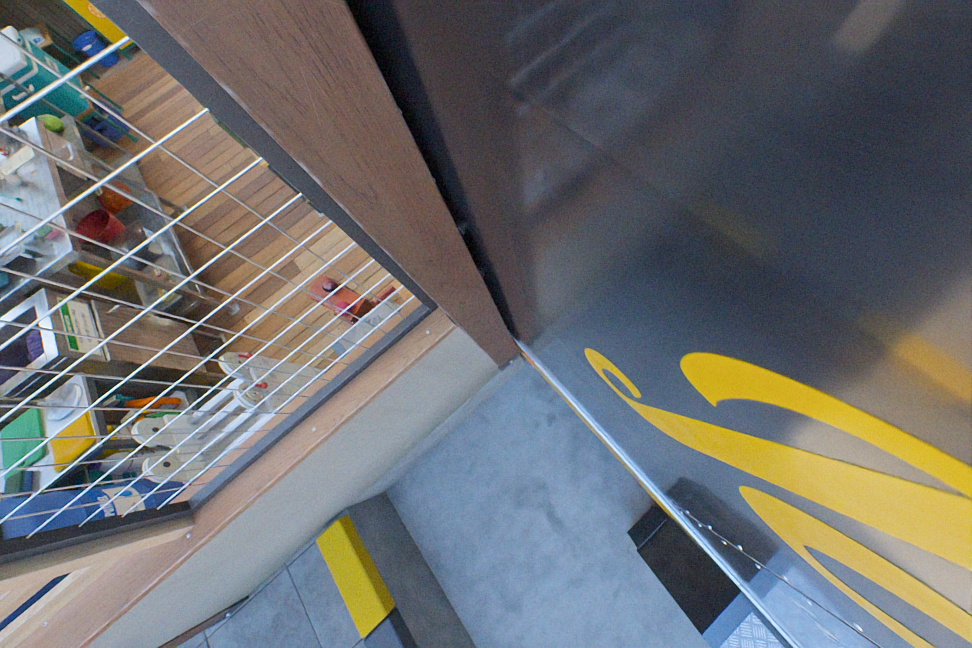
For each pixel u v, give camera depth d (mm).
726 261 181
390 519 2032
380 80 369
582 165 225
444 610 1848
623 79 154
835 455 223
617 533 1921
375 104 384
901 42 84
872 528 249
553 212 312
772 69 108
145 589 852
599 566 1883
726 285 194
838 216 122
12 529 940
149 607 993
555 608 1851
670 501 1166
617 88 161
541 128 234
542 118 225
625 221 230
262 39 284
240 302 2359
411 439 1669
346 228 566
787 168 125
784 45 102
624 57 146
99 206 2815
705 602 1316
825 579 415
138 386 1506
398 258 604
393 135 426
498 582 1933
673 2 117
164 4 238
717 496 566
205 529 878
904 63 86
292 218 2552
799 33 97
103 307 1664
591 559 1899
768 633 1224
